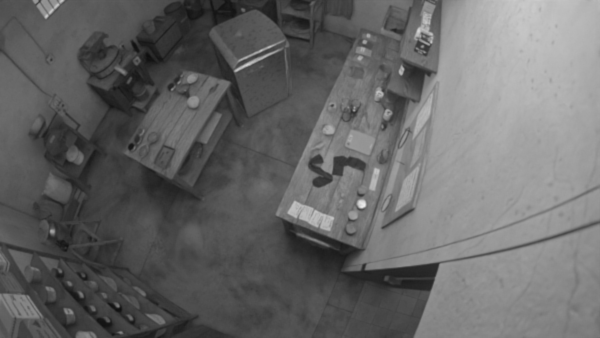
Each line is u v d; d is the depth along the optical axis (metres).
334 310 2.442
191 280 2.533
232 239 2.711
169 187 2.918
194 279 2.539
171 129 2.311
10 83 1.511
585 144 0.225
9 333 0.509
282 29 3.547
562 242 0.232
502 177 0.473
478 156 0.630
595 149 0.202
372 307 2.443
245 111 3.205
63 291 1.088
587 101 0.225
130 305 1.657
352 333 2.343
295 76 3.495
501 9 0.596
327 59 3.619
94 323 1.040
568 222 0.232
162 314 1.959
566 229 0.232
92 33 2.454
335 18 3.567
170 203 2.847
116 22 2.768
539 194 0.325
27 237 1.726
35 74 1.830
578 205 0.219
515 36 0.499
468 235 0.544
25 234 1.735
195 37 3.878
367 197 1.992
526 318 0.239
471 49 0.874
